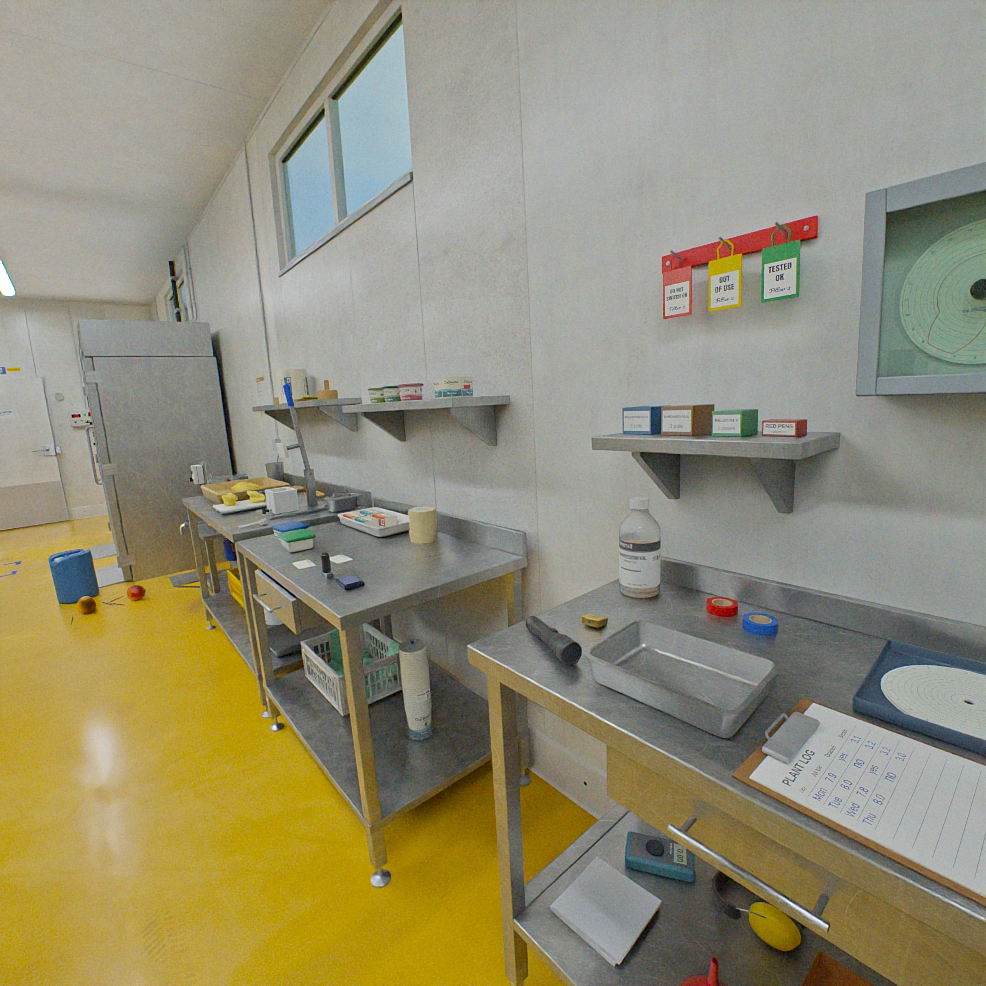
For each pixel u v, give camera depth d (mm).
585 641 945
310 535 1821
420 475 2153
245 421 4229
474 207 1627
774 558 1074
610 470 1377
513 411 1640
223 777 1860
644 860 1122
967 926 405
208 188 3864
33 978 1150
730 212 1028
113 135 3007
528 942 1007
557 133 1328
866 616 893
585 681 811
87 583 3826
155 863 1488
